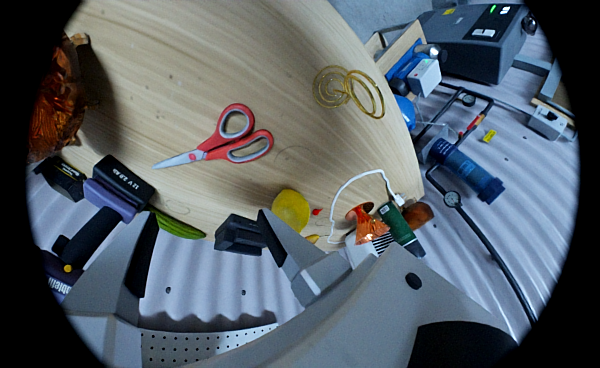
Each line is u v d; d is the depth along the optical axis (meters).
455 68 0.391
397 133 0.195
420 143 0.570
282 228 0.056
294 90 0.129
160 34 0.054
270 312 0.296
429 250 0.377
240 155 0.169
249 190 0.217
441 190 0.380
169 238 0.259
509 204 0.176
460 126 0.403
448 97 0.471
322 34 0.093
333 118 0.160
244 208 0.249
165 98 0.095
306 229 0.373
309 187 0.242
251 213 0.265
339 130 0.173
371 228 0.281
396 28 0.458
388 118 0.172
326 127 0.167
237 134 0.138
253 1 0.063
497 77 0.200
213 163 0.166
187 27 0.061
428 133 0.541
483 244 0.213
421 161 0.522
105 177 0.085
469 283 0.198
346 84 0.096
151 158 0.131
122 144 0.101
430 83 0.379
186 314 0.166
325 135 0.175
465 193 0.330
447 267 0.288
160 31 0.053
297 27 0.086
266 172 0.198
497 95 0.239
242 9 0.066
